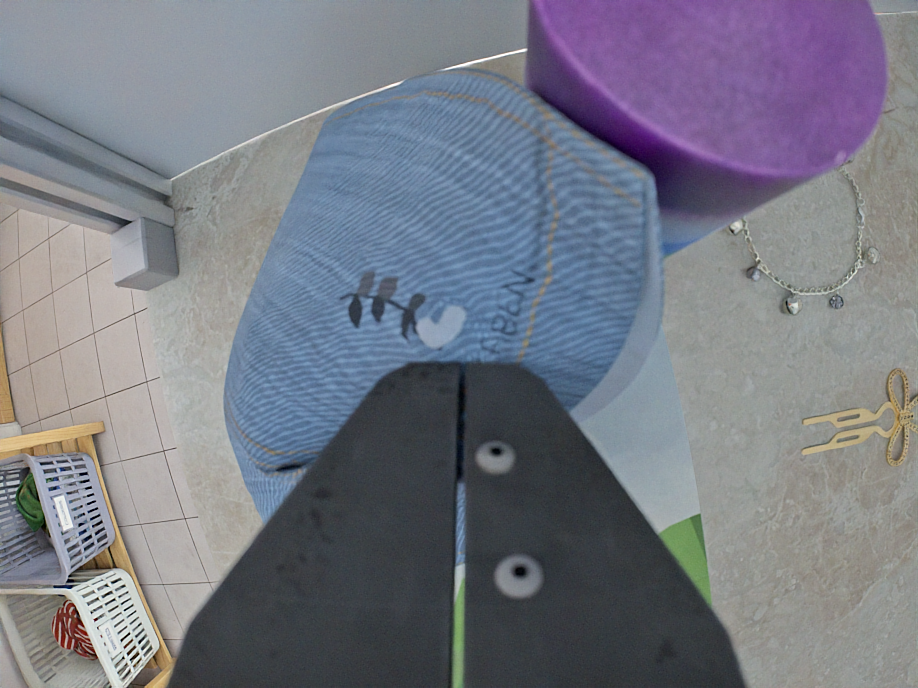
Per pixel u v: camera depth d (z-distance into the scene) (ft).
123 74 0.410
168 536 3.409
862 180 0.580
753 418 0.592
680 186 0.187
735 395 0.596
